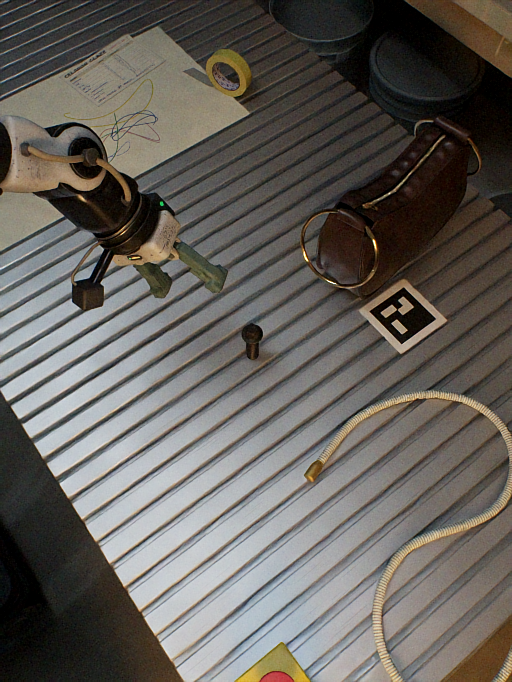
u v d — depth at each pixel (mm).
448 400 844
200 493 790
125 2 1217
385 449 814
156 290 763
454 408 852
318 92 1107
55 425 839
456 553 756
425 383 855
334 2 1667
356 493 789
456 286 939
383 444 817
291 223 978
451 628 730
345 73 1622
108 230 647
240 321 900
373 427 828
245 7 1211
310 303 913
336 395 848
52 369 867
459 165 847
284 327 909
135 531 769
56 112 1086
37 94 1106
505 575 744
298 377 860
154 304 913
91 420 834
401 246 847
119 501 786
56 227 976
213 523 785
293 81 1118
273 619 735
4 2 1221
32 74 1129
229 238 965
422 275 933
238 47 1158
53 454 823
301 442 819
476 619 723
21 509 1485
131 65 1136
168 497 789
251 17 1196
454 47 1489
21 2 1219
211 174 1034
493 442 830
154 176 1021
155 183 1016
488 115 1717
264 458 811
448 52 1482
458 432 837
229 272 937
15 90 1113
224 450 821
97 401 859
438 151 820
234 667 702
